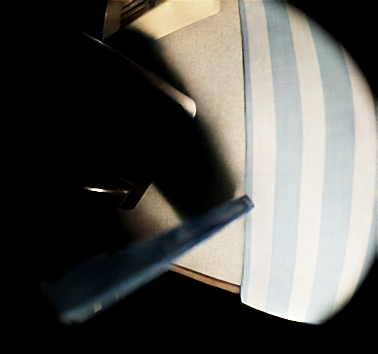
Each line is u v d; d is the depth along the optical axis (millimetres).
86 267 63
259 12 167
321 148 154
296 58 156
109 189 233
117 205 260
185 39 225
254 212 194
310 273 165
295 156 167
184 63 229
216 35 201
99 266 66
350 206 143
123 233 334
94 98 181
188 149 237
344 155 144
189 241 101
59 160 216
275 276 184
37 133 189
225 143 208
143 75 178
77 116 188
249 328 1126
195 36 216
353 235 143
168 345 1166
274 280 184
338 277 150
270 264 187
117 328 885
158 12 193
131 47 267
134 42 254
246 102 189
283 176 174
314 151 157
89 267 64
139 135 215
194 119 228
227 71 199
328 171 152
